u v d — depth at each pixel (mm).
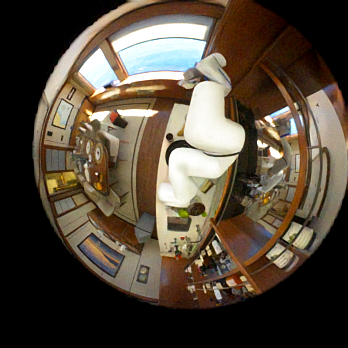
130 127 1453
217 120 126
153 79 955
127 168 1353
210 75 175
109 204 679
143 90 1239
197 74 251
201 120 125
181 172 186
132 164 1392
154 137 1541
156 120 1581
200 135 128
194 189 219
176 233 567
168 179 633
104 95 854
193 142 143
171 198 260
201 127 125
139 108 1529
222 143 135
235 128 134
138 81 911
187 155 201
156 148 1528
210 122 123
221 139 131
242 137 135
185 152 206
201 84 133
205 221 641
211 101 125
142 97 1539
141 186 1375
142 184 1386
